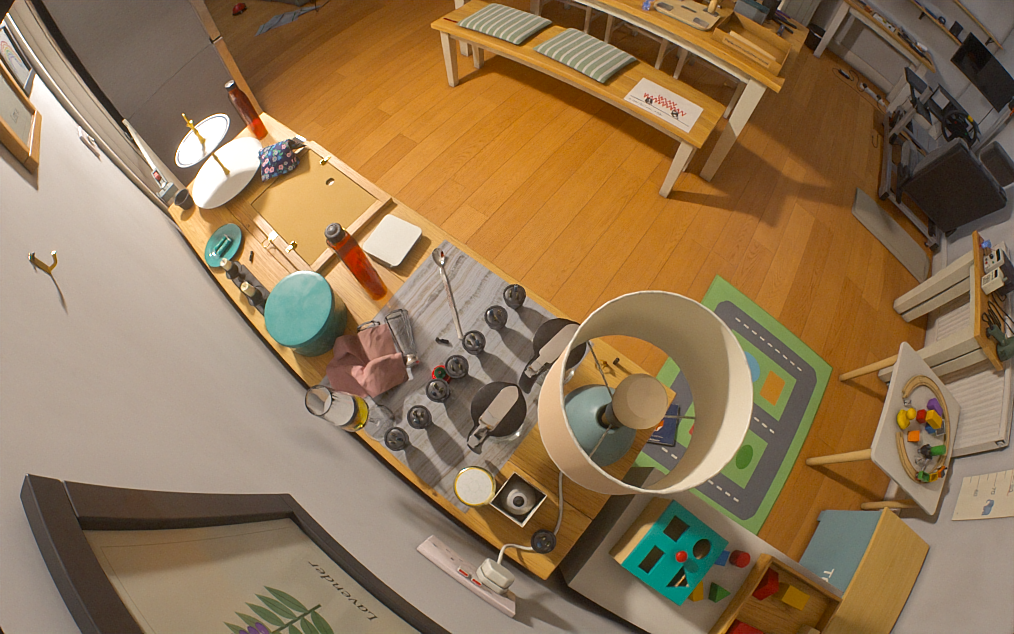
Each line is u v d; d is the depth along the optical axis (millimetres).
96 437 141
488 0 2490
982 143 1429
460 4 1840
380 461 760
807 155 2080
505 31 1588
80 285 222
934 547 917
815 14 2493
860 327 1705
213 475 240
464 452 720
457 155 1925
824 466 1476
